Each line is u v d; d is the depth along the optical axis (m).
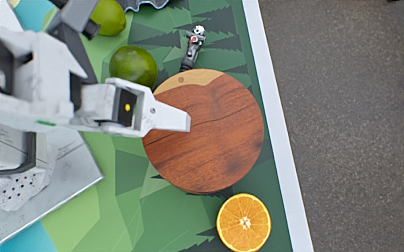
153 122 0.214
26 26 0.406
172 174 0.273
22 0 0.419
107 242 0.324
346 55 1.402
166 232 0.331
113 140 0.362
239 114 0.296
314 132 1.264
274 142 0.377
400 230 1.153
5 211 0.314
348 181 1.203
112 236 0.326
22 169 0.258
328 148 1.244
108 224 0.330
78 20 0.177
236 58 0.410
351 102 1.322
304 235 0.343
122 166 0.352
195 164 0.277
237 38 0.421
